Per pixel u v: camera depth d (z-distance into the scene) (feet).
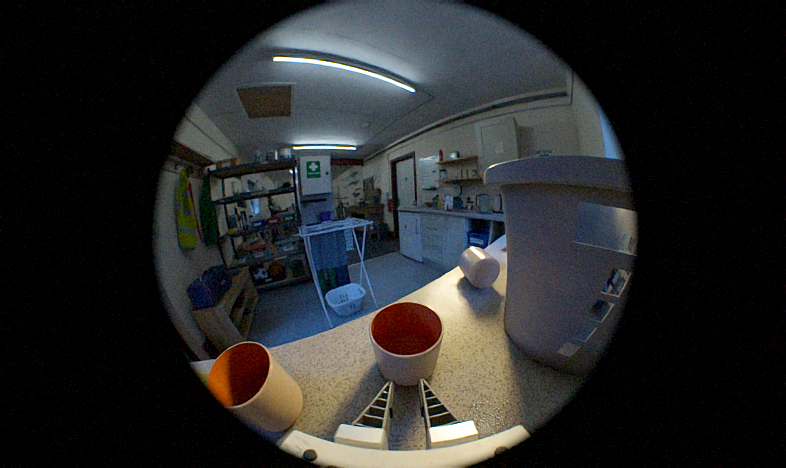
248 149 6.326
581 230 0.695
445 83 3.826
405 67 3.122
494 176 0.391
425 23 1.413
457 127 6.296
